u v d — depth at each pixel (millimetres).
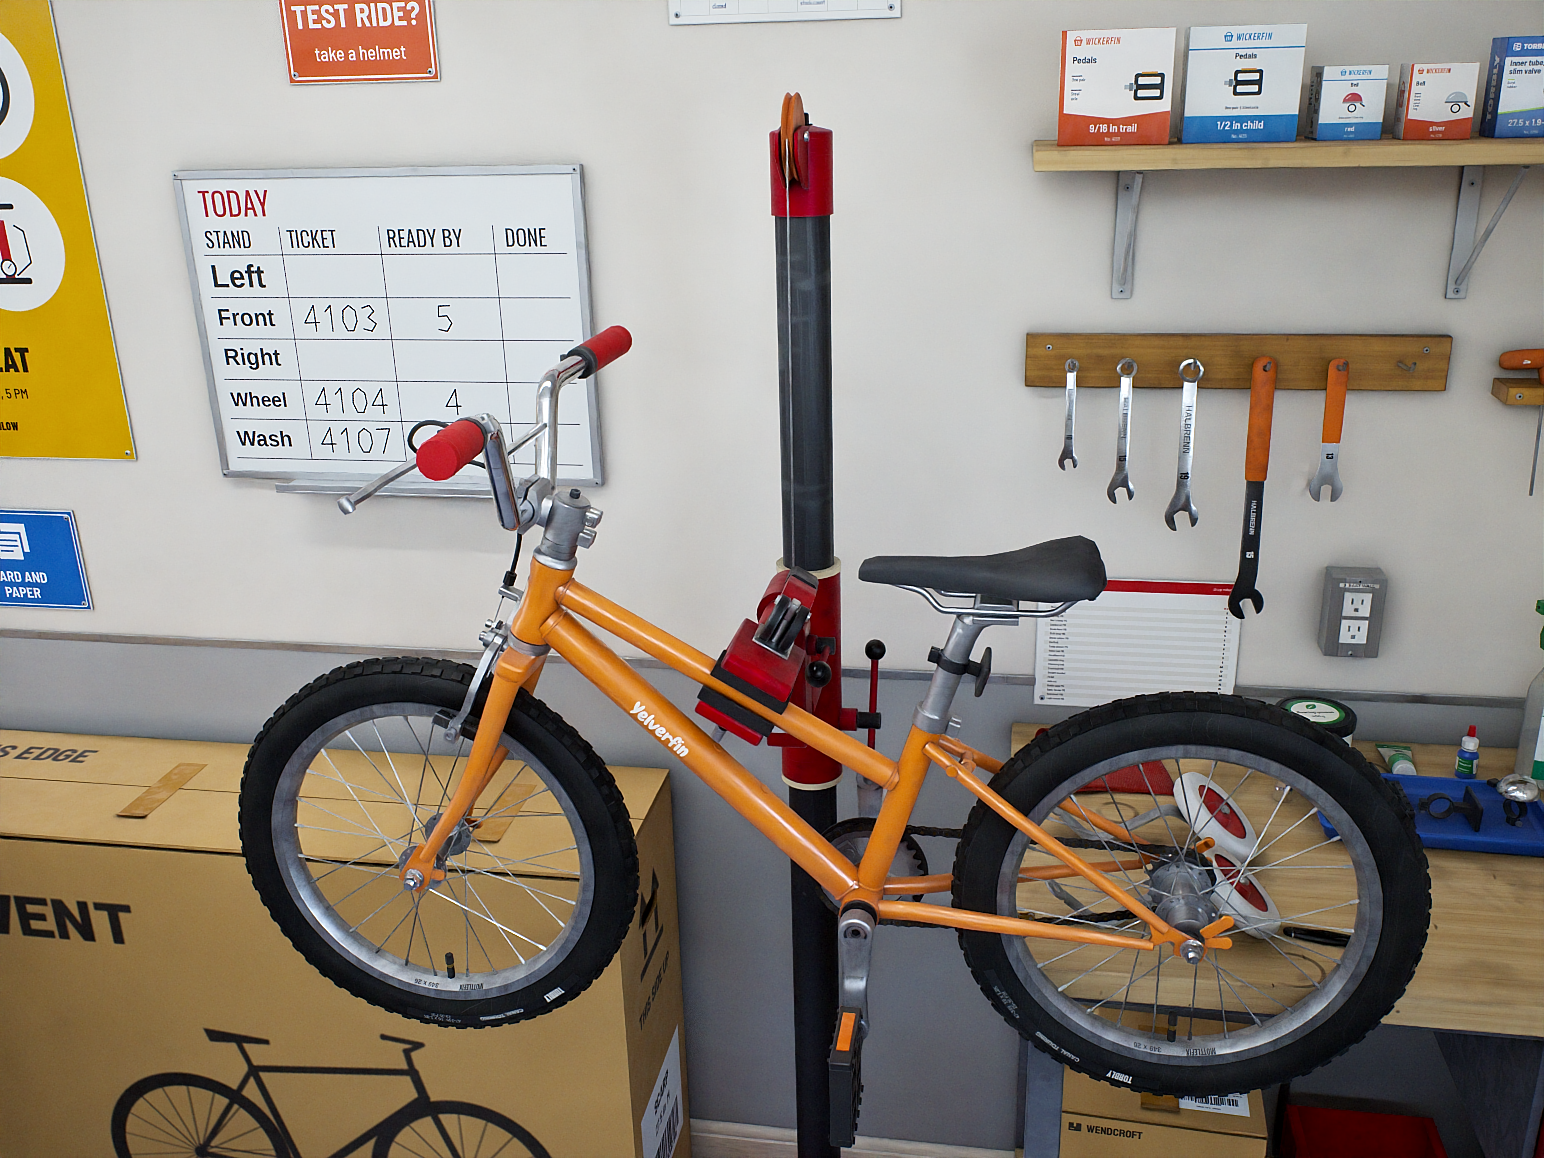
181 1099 2136
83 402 2123
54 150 1991
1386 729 1953
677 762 2167
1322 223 1742
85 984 2087
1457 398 1786
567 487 2040
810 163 1539
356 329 1996
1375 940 1316
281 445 2080
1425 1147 2022
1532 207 1695
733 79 1803
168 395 2099
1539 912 1556
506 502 1255
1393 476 1834
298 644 2208
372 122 1903
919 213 1821
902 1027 2267
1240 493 1876
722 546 2031
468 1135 2061
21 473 2191
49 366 2112
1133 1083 1410
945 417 1908
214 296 2016
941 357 1881
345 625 2186
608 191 1880
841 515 1983
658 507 2027
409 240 1937
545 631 1349
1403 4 1644
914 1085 2303
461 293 1950
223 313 2022
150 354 2081
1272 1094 2191
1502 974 1453
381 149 1913
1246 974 1464
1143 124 1579
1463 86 1512
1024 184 1786
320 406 2047
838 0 1744
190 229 1986
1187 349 1803
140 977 2064
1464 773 1841
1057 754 1300
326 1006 2022
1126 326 1826
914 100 1774
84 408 2127
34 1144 2225
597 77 1831
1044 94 1745
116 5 1907
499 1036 1986
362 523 2118
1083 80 1577
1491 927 1532
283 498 2127
